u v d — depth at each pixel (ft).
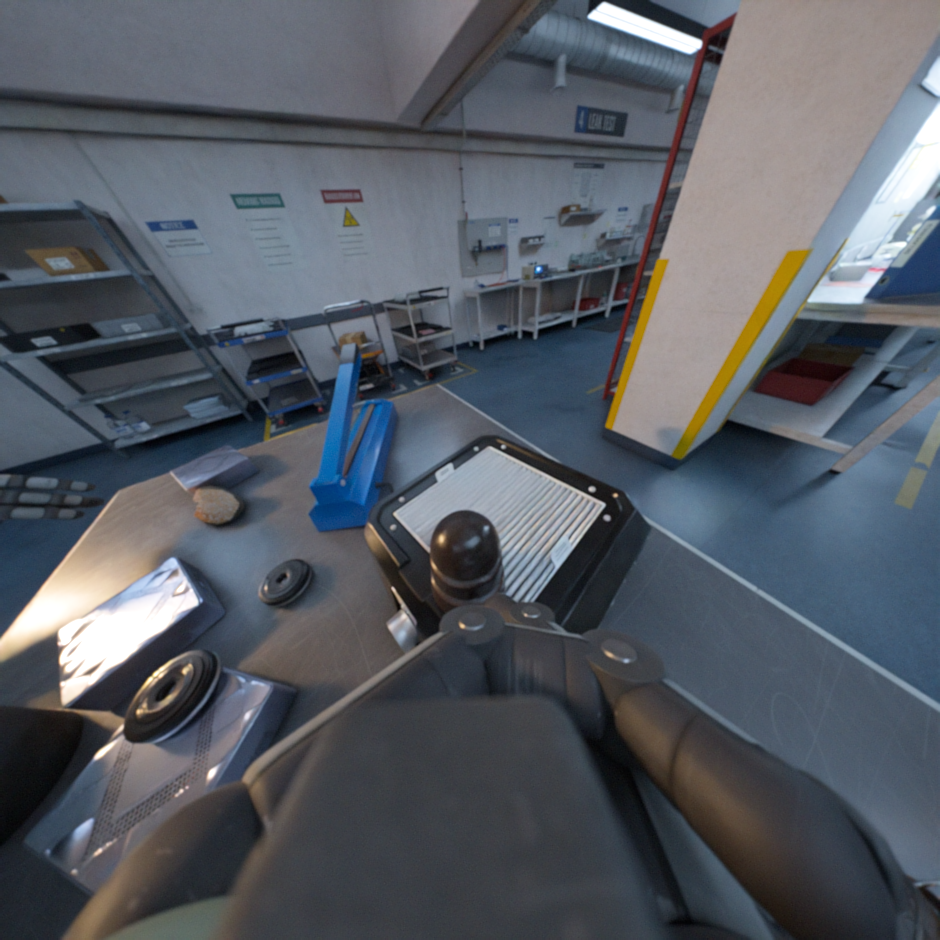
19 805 0.703
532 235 12.684
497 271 12.622
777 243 2.984
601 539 0.818
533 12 4.678
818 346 6.716
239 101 6.391
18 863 0.659
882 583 3.235
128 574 1.330
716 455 5.355
